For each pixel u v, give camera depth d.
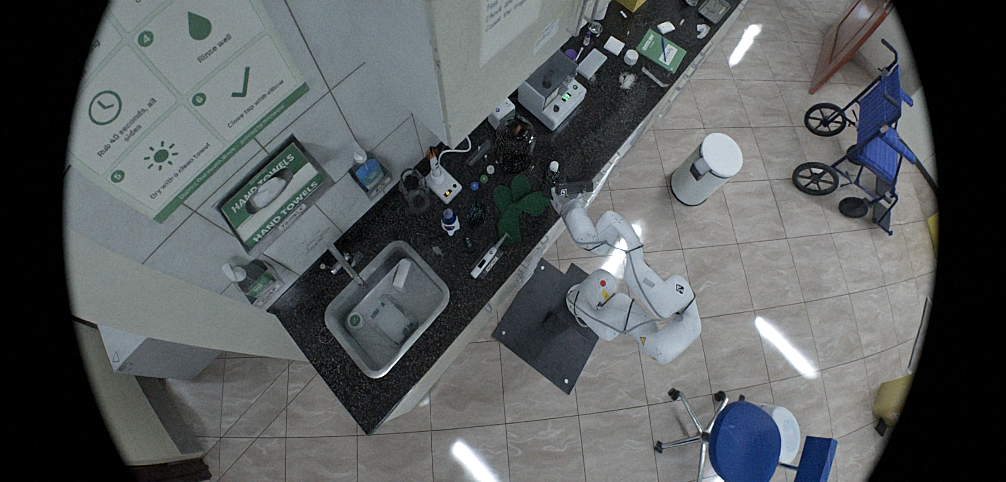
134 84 0.531
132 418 1.547
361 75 0.954
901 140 2.739
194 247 0.847
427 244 1.429
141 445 1.469
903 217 2.552
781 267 2.379
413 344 1.309
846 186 2.611
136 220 0.675
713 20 1.882
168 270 0.818
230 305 1.101
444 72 0.672
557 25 0.908
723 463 1.531
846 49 2.492
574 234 1.178
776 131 2.739
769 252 2.411
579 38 1.794
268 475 1.876
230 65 0.659
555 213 1.491
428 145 1.452
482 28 0.675
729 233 2.445
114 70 0.488
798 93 2.880
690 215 2.476
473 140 1.586
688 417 2.063
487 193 1.508
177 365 1.817
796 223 2.490
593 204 2.475
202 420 1.942
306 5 0.710
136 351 1.502
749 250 2.410
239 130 0.764
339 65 0.877
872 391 2.112
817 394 2.111
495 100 0.906
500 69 0.827
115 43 0.465
